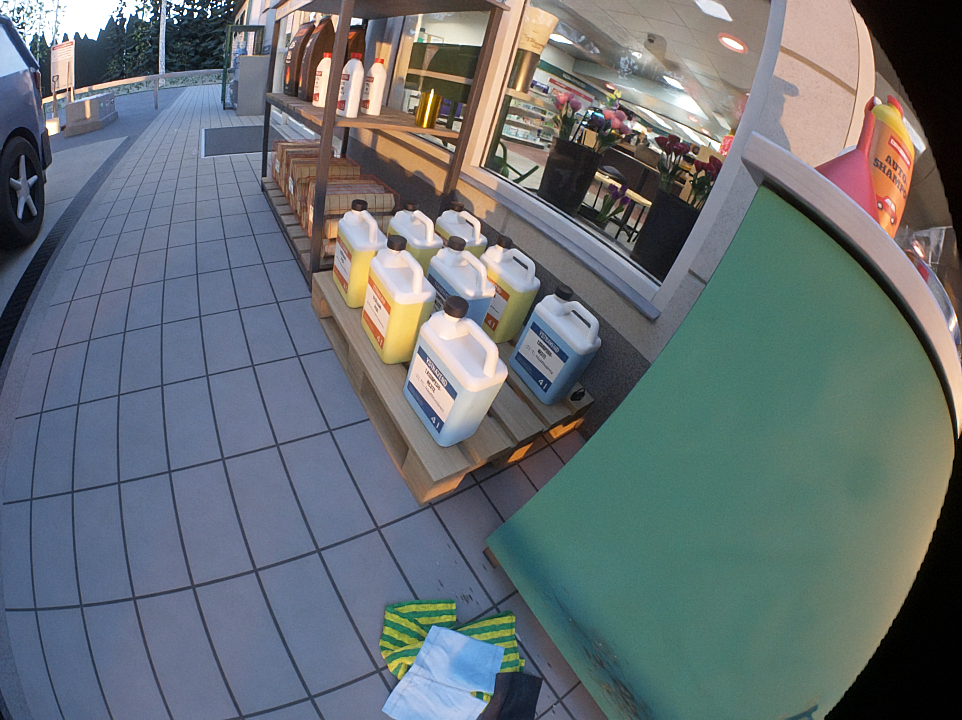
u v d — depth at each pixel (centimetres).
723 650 20.7
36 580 37.9
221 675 41.4
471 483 85.2
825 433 15.1
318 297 114.6
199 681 39.0
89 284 108.8
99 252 125.5
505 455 85.6
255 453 79.4
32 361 76.4
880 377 10.1
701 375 26.4
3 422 58.7
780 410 19.3
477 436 80.0
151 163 225.9
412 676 46.9
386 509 76.3
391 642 52.7
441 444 75.2
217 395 88.8
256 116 425.3
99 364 84.6
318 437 86.9
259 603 54.5
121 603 44.3
